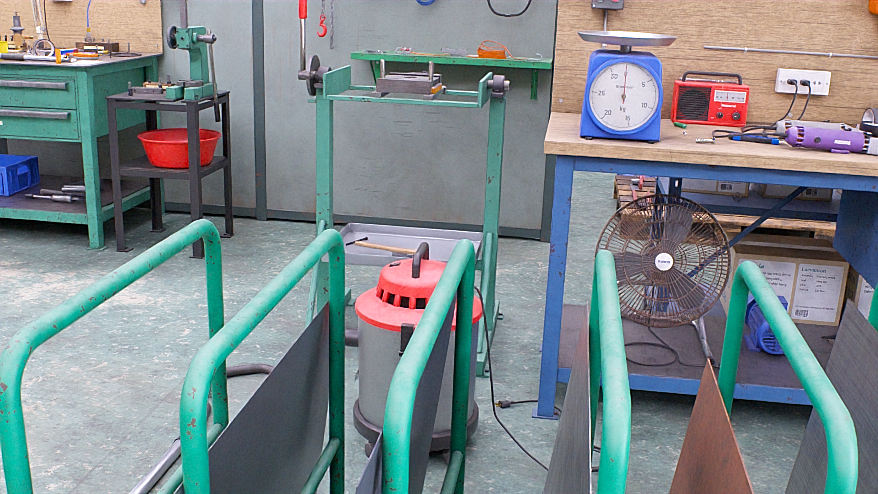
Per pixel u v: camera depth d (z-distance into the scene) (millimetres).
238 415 1248
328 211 3130
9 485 1098
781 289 3129
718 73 2768
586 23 2840
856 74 2756
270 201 4650
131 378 2811
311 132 4509
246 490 1368
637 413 2709
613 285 1358
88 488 2197
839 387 1618
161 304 3451
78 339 3090
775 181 2363
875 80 2752
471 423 2394
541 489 2280
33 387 2718
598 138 2458
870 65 2742
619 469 963
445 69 4316
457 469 1671
